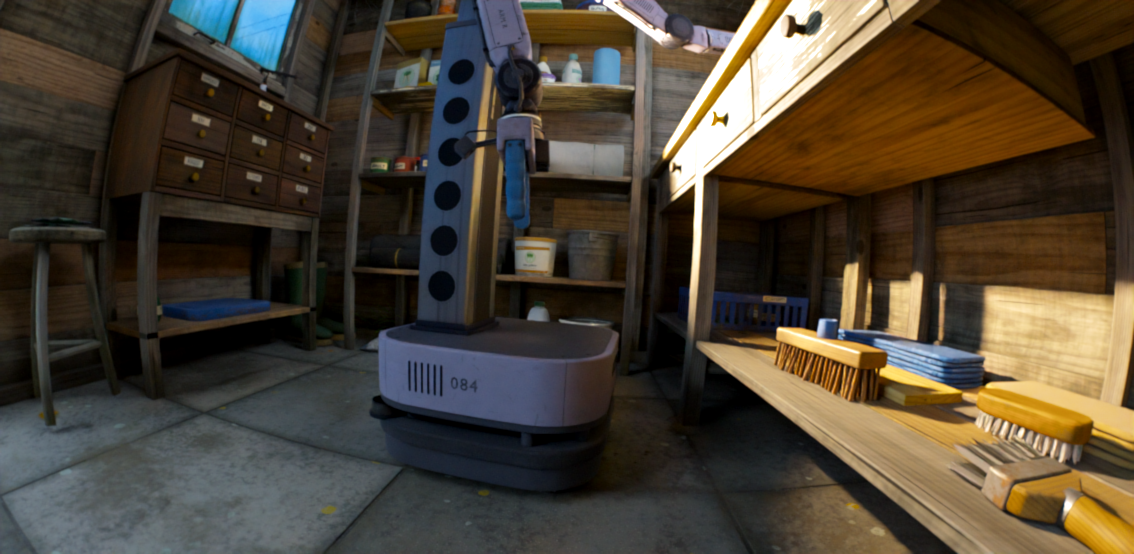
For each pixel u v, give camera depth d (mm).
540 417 618
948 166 574
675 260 1845
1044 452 227
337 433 822
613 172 1621
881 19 269
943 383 537
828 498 636
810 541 513
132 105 680
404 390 655
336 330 1774
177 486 456
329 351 1551
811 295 1345
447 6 1595
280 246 1739
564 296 1878
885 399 505
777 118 559
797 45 451
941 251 739
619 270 1857
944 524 196
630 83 1798
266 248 1522
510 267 1883
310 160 1399
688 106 1788
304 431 798
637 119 1500
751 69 638
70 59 456
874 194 1017
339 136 1888
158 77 669
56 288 575
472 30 742
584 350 703
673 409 1195
